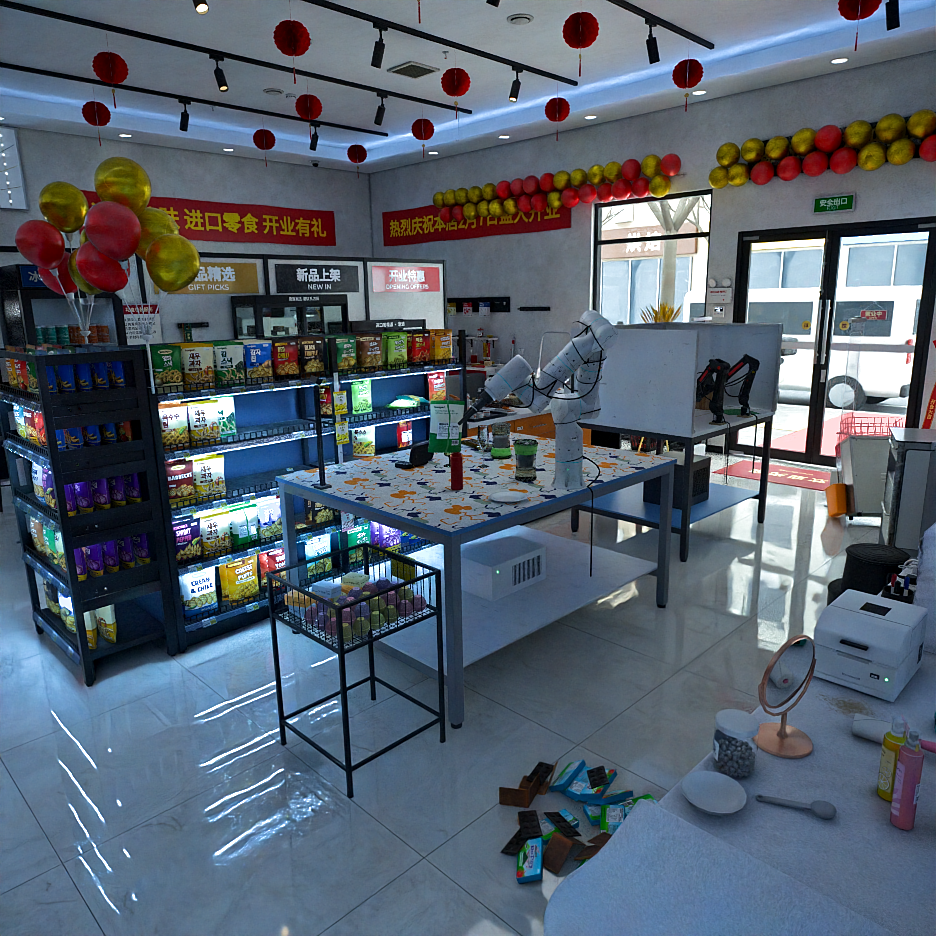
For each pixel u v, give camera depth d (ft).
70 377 10.064
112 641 11.116
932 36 18.151
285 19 17.996
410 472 11.843
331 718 9.800
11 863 7.355
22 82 22.677
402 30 18.564
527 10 17.712
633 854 4.330
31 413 10.863
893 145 19.571
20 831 7.800
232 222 31.644
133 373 10.513
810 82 21.435
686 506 14.976
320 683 10.701
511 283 30.997
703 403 17.508
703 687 10.399
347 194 35.635
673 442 26.786
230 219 31.561
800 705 5.489
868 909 3.671
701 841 4.081
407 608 8.566
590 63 21.848
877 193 20.712
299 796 8.269
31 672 11.178
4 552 16.649
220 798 8.261
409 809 8.026
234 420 12.392
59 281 11.910
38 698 10.434
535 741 9.210
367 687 10.566
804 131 21.064
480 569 11.656
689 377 14.349
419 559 13.532
